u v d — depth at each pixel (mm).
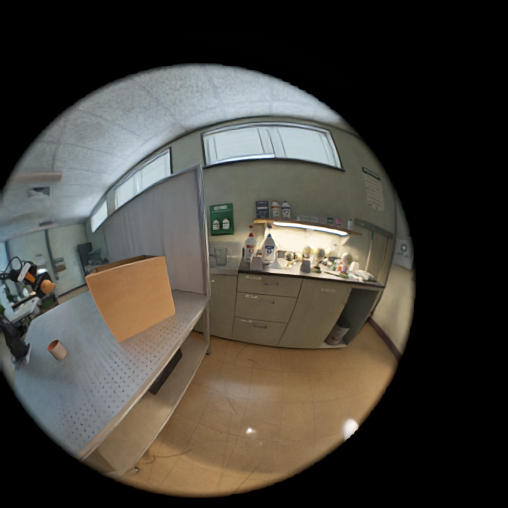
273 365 760
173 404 437
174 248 774
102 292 325
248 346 1044
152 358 342
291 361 729
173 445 241
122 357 328
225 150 848
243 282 788
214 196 1153
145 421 304
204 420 429
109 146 634
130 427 242
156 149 1055
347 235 522
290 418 276
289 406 366
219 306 958
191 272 794
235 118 490
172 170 1178
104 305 335
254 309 825
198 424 401
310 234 784
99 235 2741
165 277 517
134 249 980
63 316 516
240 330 961
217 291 911
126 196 1761
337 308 479
